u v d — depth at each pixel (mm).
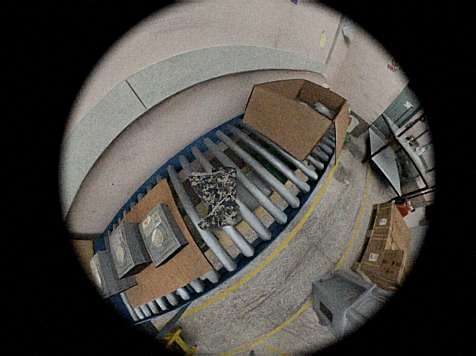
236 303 551
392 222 450
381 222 583
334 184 1075
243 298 581
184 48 141
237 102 479
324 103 448
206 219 264
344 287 372
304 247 792
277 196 833
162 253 184
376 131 1893
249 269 730
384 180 1040
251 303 551
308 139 249
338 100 365
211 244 244
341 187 1051
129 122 169
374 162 991
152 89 162
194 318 410
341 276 491
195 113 370
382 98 600
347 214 886
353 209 902
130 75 99
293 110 243
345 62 711
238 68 285
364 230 751
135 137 234
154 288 147
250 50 235
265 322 420
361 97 938
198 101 337
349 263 612
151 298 123
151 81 144
